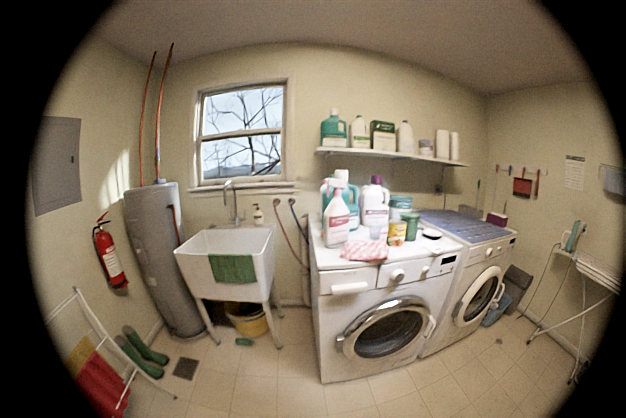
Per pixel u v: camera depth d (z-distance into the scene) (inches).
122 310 23.72
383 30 32.28
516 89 33.86
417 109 51.91
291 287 62.15
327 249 27.10
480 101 53.81
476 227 35.31
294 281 61.64
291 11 25.52
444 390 24.89
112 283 20.95
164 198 33.52
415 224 28.56
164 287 33.94
